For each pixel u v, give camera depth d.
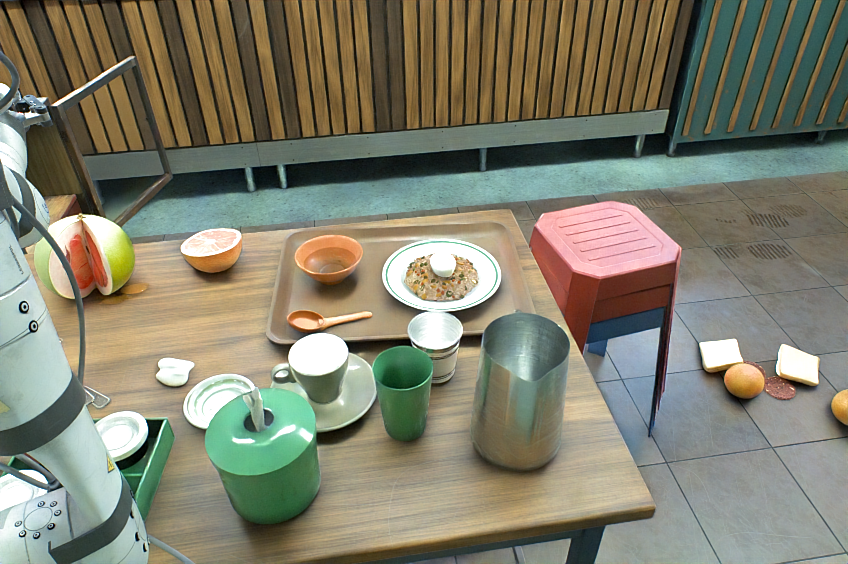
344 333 0.995
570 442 0.829
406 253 1.128
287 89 2.512
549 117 2.758
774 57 2.723
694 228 2.550
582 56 2.625
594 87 2.705
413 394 0.768
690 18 2.664
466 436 0.839
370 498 0.769
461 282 1.052
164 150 2.412
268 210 2.707
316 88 2.526
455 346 0.864
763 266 2.347
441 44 2.495
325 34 2.407
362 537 0.729
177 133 2.554
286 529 0.738
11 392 0.414
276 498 0.711
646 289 1.441
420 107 2.655
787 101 2.876
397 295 1.033
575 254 1.438
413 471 0.798
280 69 2.461
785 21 2.631
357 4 2.358
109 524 0.476
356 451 0.823
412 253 1.130
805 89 2.852
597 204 1.601
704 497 1.602
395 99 2.603
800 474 1.650
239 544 0.725
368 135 2.683
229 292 1.084
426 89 2.597
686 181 2.845
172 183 2.902
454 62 2.546
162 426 0.807
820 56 2.753
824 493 1.605
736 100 2.824
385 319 1.019
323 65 2.489
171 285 1.101
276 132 2.613
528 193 2.784
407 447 0.827
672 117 2.889
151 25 2.297
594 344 1.976
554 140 2.830
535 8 2.465
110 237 1.028
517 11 2.461
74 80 2.372
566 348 0.750
